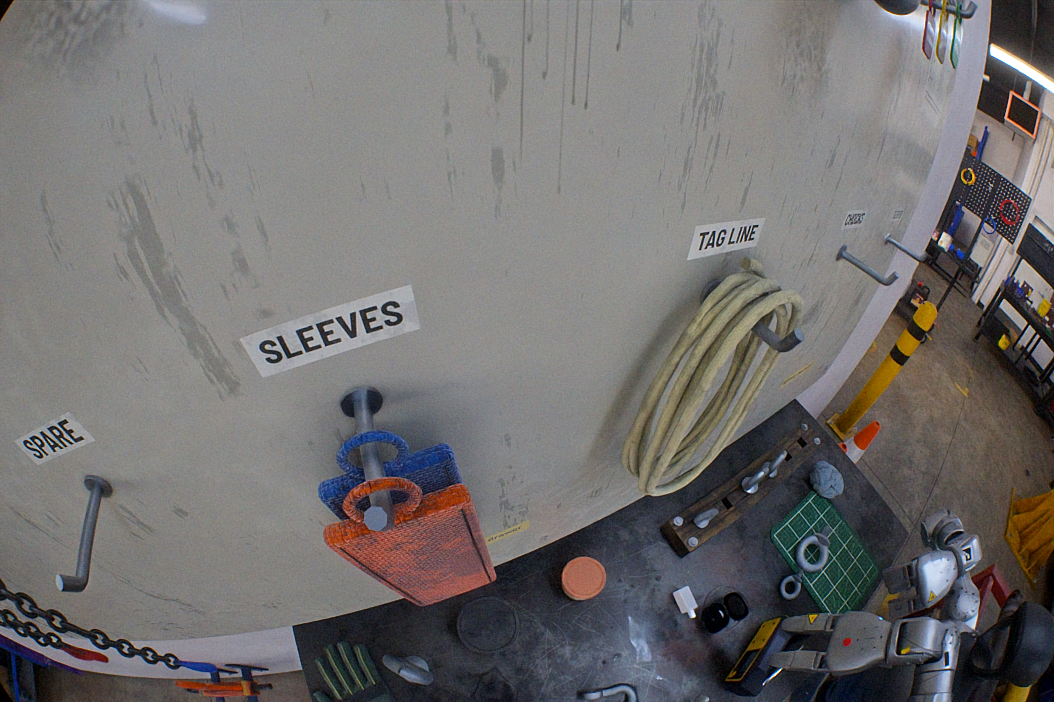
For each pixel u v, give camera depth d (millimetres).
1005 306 2786
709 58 140
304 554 273
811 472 733
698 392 241
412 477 187
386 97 106
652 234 207
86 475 113
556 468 356
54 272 62
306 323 148
